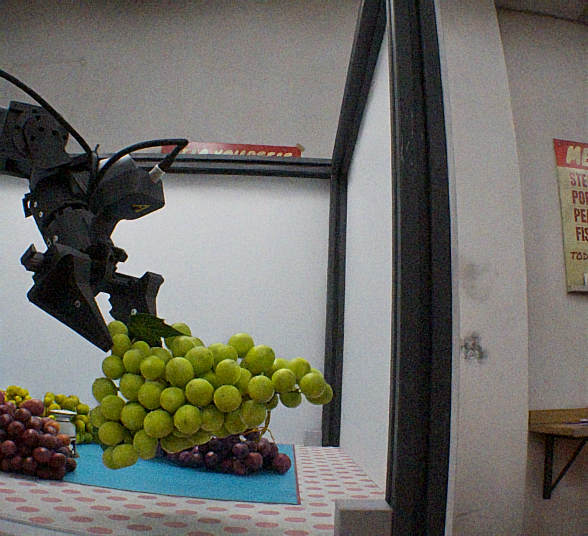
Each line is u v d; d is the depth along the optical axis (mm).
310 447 1169
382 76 792
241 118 2384
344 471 804
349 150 1203
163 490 559
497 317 2068
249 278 1314
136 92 2404
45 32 2482
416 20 469
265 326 1290
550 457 2067
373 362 779
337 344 1245
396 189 448
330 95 2422
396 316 425
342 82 2440
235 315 1294
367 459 772
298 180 1372
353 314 1071
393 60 463
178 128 2366
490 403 1994
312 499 572
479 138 2236
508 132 2248
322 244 1337
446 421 383
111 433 398
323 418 1208
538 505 2047
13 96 2393
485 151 2223
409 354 394
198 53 2458
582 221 2312
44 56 2447
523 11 2585
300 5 2537
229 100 2403
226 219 1345
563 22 2591
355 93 979
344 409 1140
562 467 2084
